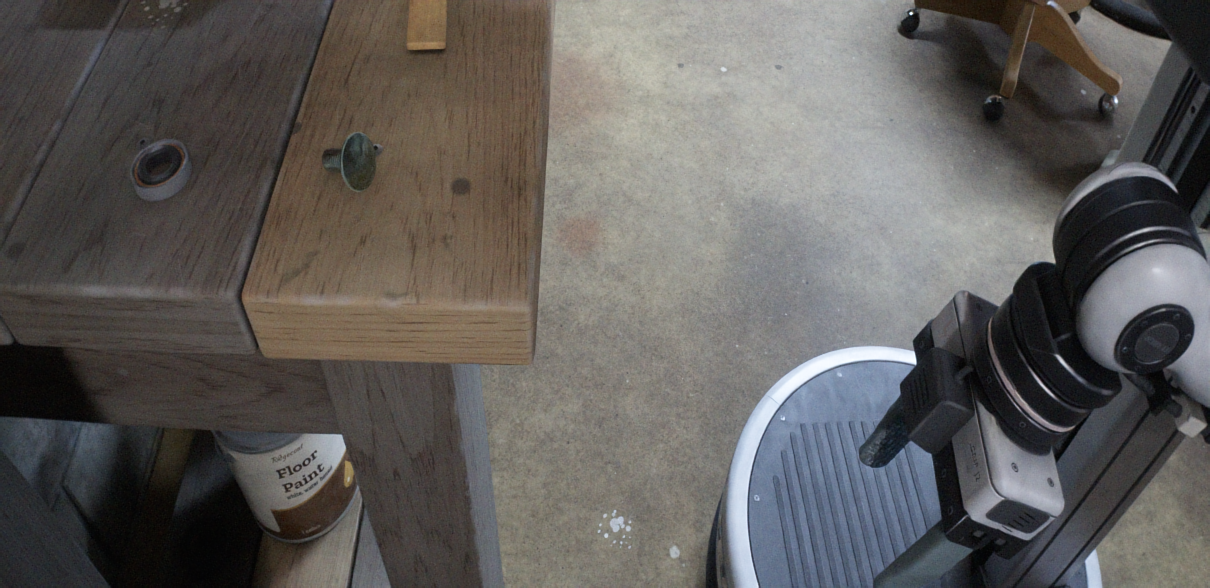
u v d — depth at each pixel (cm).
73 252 37.2
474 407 61.3
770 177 176.8
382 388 51.3
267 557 104.9
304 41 46.6
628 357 148.2
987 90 198.8
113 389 52.1
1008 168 183.5
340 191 40.3
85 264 36.8
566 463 135.6
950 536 42.3
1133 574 130.2
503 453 135.9
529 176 41.7
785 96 192.4
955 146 186.3
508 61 46.7
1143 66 211.5
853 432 111.2
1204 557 132.3
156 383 51.7
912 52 205.2
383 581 104.3
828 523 103.7
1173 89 64.6
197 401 53.0
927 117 191.4
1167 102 65.5
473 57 46.7
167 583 101.7
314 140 42.2
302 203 39.7
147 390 52.2
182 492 108.8
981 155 185.3
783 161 179.9
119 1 48.2
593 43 199.0
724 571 103.1
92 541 110.2
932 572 46.1
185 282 36.6
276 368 50.8
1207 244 37.3
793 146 182.8
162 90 43.7
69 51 45.4
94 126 42.0
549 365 146.2
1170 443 76.7
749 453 108.4
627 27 203.5
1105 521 87.2
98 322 37.5
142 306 36.8
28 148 40.8
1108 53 213.0
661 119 185.2
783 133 185.0
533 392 142.9
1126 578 129.8
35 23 46.8
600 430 139.5
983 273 165.2
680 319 153.8
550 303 154.0
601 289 156.6
